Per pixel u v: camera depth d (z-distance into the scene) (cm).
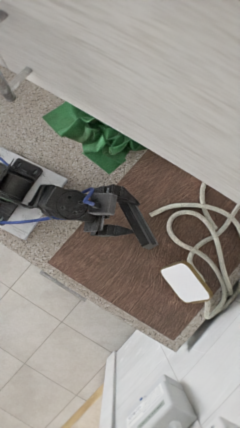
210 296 83.8
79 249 97.7
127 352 159.6
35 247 97.8
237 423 51.2
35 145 100.9
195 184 99.8
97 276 96.9
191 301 92.1
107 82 32.7
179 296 95.8
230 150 31.3
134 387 110.3
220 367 72.3
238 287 96.0
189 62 22.5
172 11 18.5
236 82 21.6
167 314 95.9
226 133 28.8
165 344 95.1
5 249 187.2
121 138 96.9
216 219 98.8
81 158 100.5
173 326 95.6
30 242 97.9
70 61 32.6
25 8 27.0
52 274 97.0
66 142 101.0
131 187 99.6
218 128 28.8
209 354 82.5
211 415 59.6
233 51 19.0
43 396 178.7
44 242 97.9
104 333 182.8
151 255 97.6
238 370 64.8
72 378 180.0
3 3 28.0
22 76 40.1
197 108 27.8
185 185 99.8
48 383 179.6
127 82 30.4
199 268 97.3
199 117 29.0
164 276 96.1
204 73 22.7
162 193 99.5
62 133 99.2
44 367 180.5
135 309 96.0
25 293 184.8
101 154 100.6
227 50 19.2
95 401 178.4
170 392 69.3
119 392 119.5
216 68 21.4
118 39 24.5
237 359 68.7
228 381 64.7
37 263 97.3
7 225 96.7
